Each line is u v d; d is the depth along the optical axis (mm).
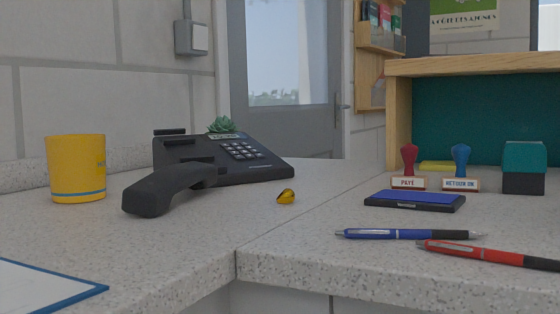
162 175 630
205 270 416
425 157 1006
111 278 386
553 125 898
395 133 898
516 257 389
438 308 376
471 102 957
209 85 1260
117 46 985
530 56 776
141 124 1047
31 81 817
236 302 502
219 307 490
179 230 524
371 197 624
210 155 823
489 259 402
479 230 498
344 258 420
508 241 458
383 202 610
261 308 490
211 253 442
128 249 461
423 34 2871
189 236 500
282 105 1655
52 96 854
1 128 771
